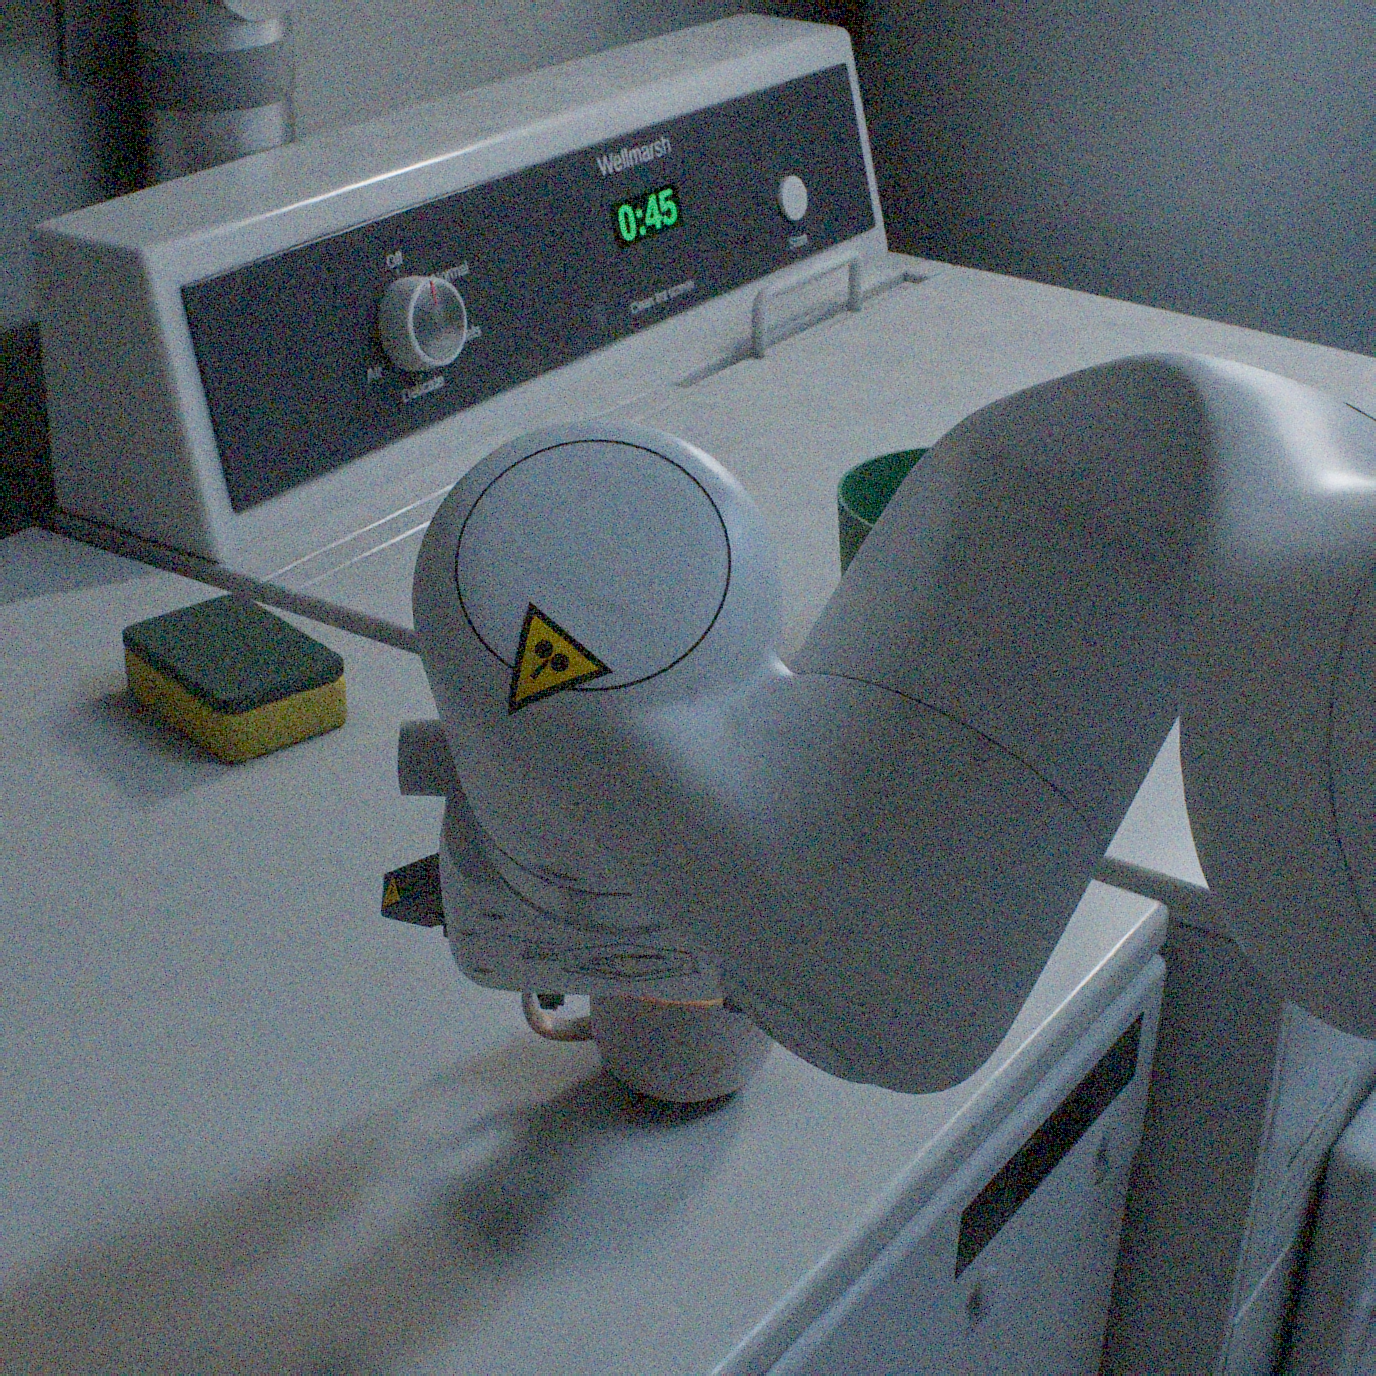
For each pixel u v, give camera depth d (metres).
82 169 1.349
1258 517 0.361
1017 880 0.452
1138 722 0.471
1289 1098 0.990
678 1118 0.808
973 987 0.449
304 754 1.033
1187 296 1.716
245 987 0.874
